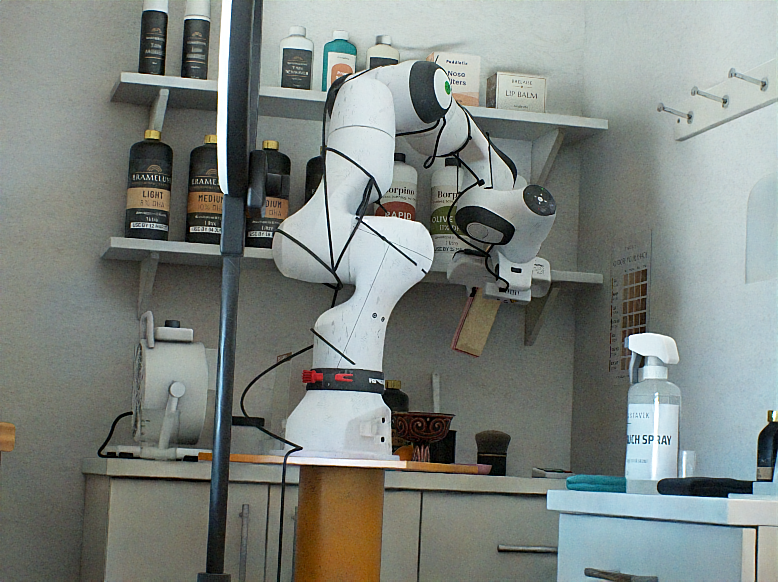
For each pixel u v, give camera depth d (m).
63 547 3.550
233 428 3.655
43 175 3.607
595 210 3.786
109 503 3.115
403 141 3.801
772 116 3.007
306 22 3.773
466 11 3.864
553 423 3.827
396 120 3.023
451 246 3.657
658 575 2.303
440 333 3.783
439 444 3.654
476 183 3.340
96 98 3.648
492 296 3.423
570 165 3.890
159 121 3.562
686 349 3.281
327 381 2.785
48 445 3.561
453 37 3.851
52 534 3.547
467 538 3.268
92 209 3.625
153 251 3.468
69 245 3.607
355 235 2.826
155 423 3.319
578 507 2.543
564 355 3.847
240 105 2.033
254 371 3.677
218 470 2.125
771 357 2.948
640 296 3.504
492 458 3.687
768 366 2.956
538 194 3.321
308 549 2.777
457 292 3.800
